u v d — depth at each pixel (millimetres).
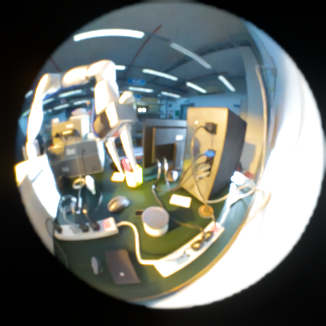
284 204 57
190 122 373
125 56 1563
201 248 163
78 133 396
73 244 81
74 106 3932
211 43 952
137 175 455
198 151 365
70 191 305
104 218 252
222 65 1781
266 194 171
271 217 80
